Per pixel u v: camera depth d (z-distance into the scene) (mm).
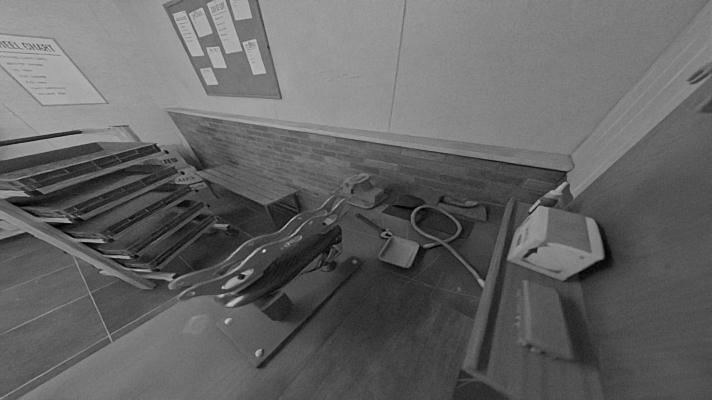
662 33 537
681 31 524
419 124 1031
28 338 1102
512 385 202
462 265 583
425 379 356
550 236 291
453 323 439
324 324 439
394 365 373
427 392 341
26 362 1007
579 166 647
